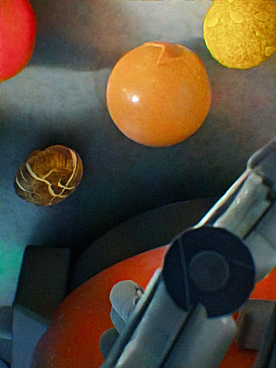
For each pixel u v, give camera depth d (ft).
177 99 1.054
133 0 1.136
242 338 0.924
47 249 1.422
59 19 1.157
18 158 1.351
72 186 1.320
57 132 1.311
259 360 0.355
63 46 1.191
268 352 0.354
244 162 1.361
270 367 0.347
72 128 1.305
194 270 0.351
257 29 1.039
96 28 1.169
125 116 1.085
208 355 0.348
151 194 1.415
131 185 1.399
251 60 1.077
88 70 1.222
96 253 1.359
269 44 1.060
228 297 0.347
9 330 1.424
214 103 1.270
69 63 1.213
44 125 1.300
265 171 0.369
